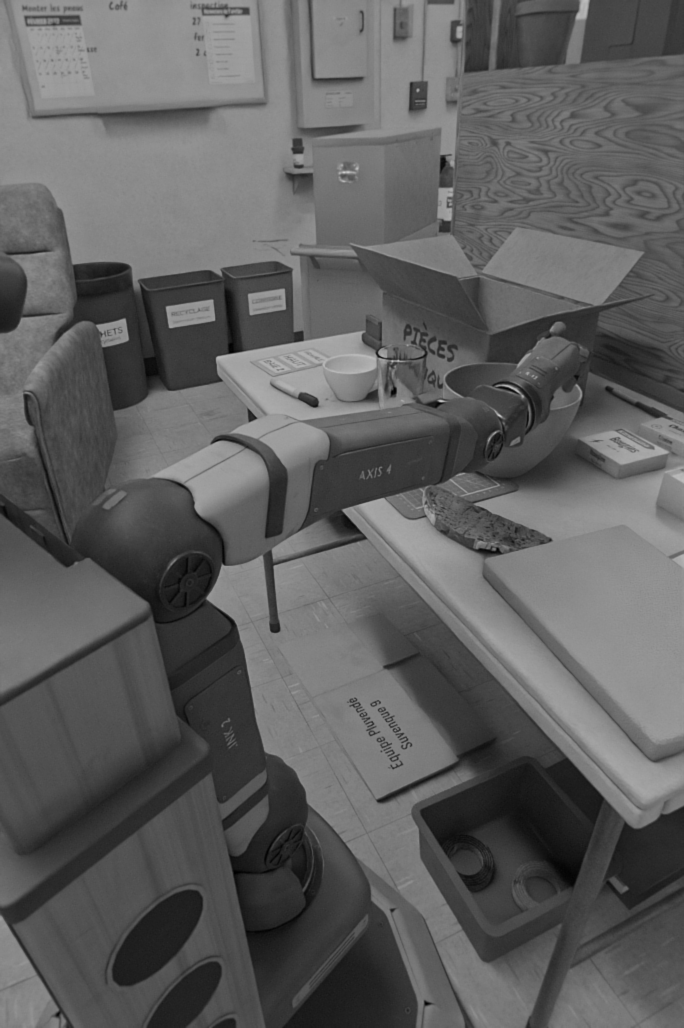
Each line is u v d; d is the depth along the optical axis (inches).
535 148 52.29
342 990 32.48
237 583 76.97
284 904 25.04
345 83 120.46
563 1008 39.87
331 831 29.33
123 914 13.62
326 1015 31.60
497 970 41.81
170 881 14.42
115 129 112.96
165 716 13.22
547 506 33.81
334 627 69.39
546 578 27.33
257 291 125.03
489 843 48.87
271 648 67.67
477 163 59.09
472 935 42.29
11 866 11.70
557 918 42.83
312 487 18.90
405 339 45.58
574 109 47.84
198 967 16.69
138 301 128.53
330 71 117.41
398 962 33.44
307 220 133.74
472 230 62.21
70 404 77.15
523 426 26.65
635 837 46.79
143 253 124.59
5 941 44.56
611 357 50.73
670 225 43.21
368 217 88.41
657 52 44.49
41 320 84.53
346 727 57.66
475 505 33.02
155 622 16.64
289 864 28.07
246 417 116.66
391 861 48.23
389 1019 31.35
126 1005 14.95
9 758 10.81
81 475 80.42
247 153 123.13
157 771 13.28
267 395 47.96
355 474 20.24
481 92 56.24
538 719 24.06
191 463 18.26
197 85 114.06
